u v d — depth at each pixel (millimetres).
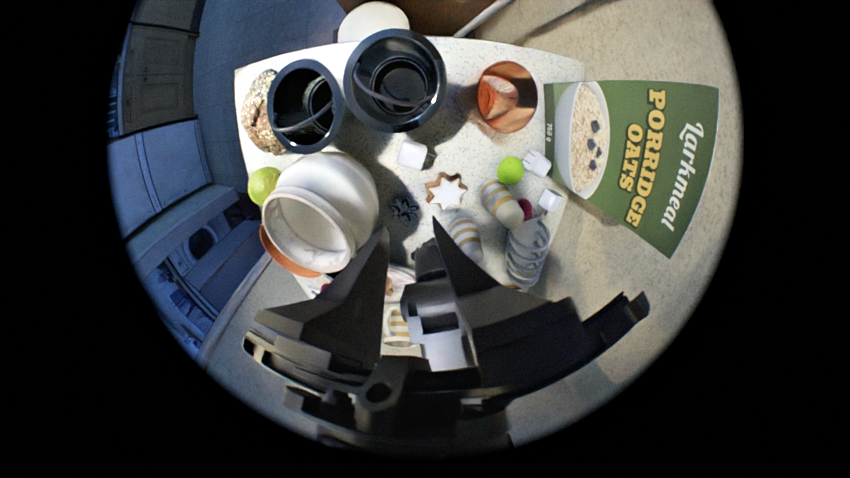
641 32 100
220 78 759
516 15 419
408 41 130
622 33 135
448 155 223
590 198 146
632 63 133
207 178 835
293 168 129
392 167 221
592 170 144
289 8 737
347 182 137
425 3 529
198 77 705
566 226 283
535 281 230
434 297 141
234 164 915
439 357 92
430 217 242
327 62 186
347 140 209
